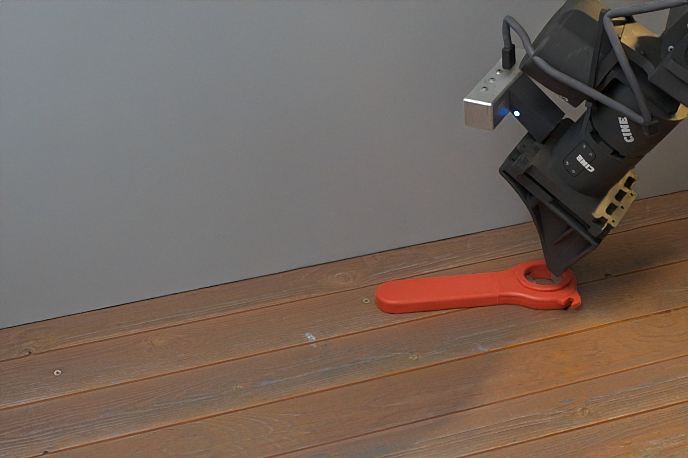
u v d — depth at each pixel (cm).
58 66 100.7
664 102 93.4
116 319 111.3
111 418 99.7
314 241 116.4
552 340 106.6
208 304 112.8
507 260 117.4
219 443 96.7
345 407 99.9
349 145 112.6
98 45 100.9
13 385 103.7
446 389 101.4
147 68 103.1
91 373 104.8
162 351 107.1
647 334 106.9
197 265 113.7
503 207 121.3
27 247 107.5
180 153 107.8
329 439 96.7
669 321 108.4
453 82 112.8
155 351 107.1
